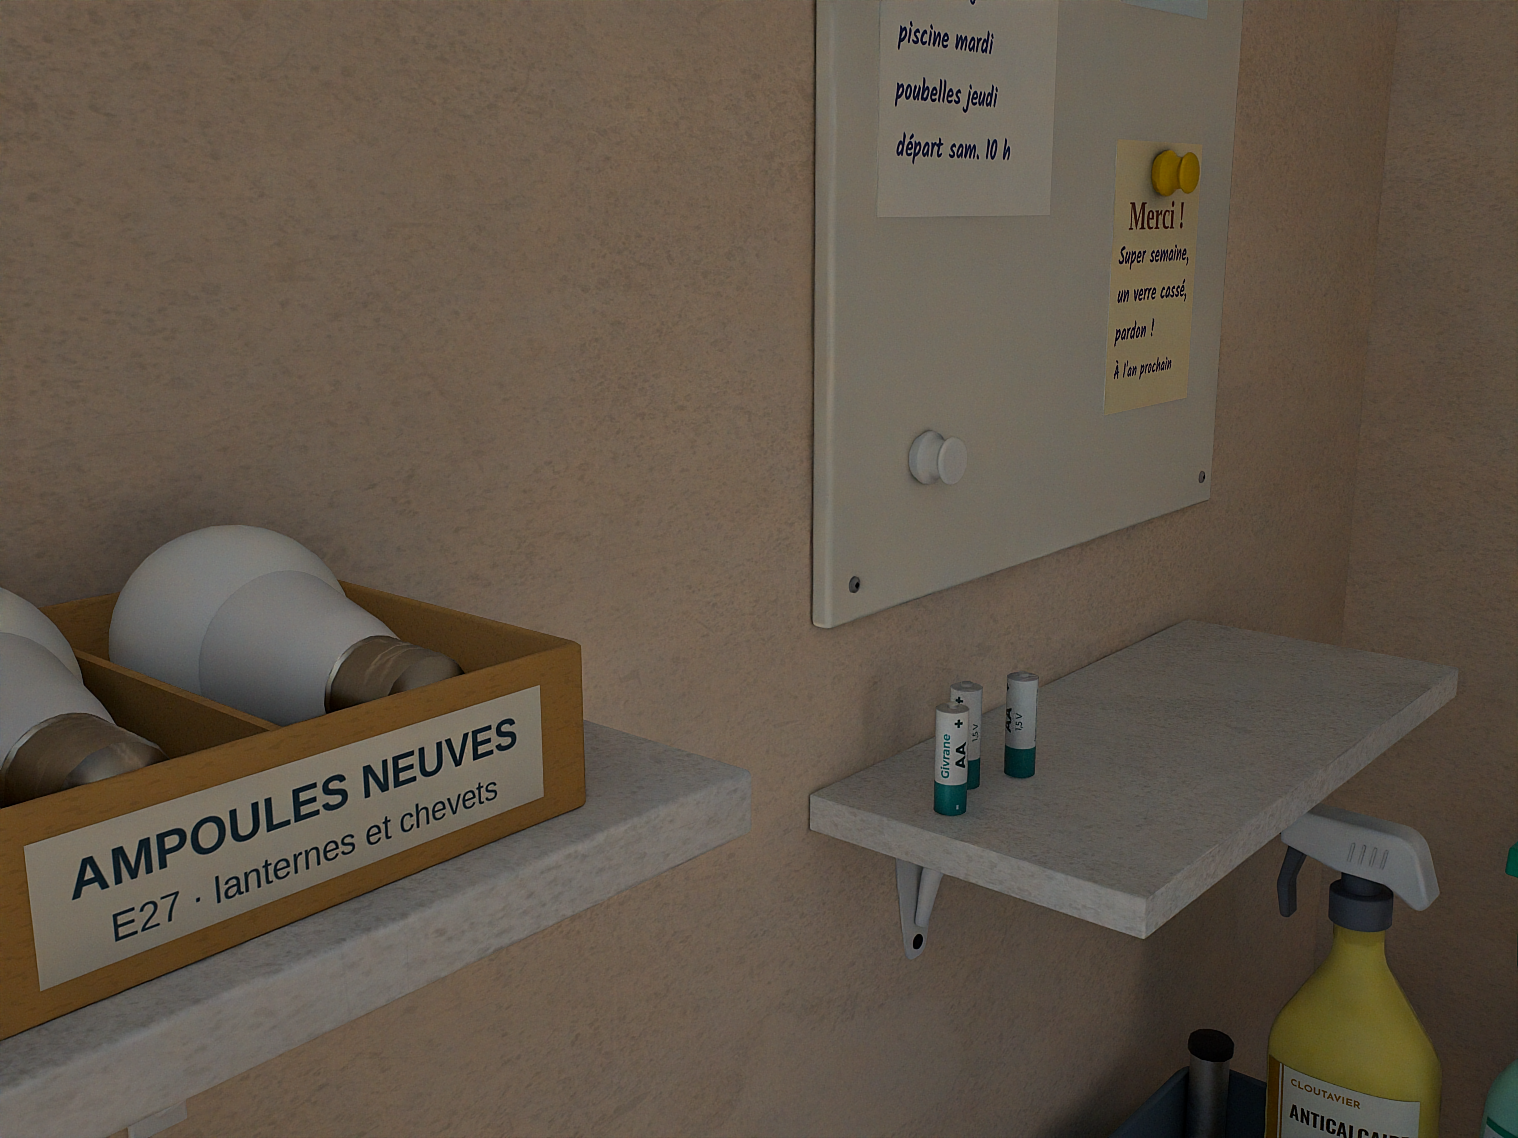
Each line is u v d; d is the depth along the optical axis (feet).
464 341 1.684
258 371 1.496
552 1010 1.946
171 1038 0.915
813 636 2.259
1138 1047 3.417
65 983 0.913
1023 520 2.607
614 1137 2.076
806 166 2.090
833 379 2.143
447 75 1.616
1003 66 2.353
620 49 1.798
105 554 1.404
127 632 1.230
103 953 0.927
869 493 2.248
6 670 1.031
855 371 2.178
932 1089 2.729
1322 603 3.918
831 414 2.153
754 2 1.963
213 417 1.466
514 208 1.711
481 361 1.706
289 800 1.013
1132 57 2.663
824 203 2.092
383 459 1.624
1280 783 2.342
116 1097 0.893
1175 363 2.966
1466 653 3.872
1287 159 3.337
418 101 1.593
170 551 1.255
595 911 1.981
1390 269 3.829
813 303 2.145
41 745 0.965
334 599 1.220
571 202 1.774
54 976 0.905
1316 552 3.831
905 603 2.435
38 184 1.311
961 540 2.463
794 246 2.095
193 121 1.409
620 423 1.887
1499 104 3.607
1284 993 4.129
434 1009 1.793
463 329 1.681
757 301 2.052
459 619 1.289
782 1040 2.348
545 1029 1.942
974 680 2.636
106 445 1.390
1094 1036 3.228
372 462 1.614
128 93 1.359
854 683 2.358
